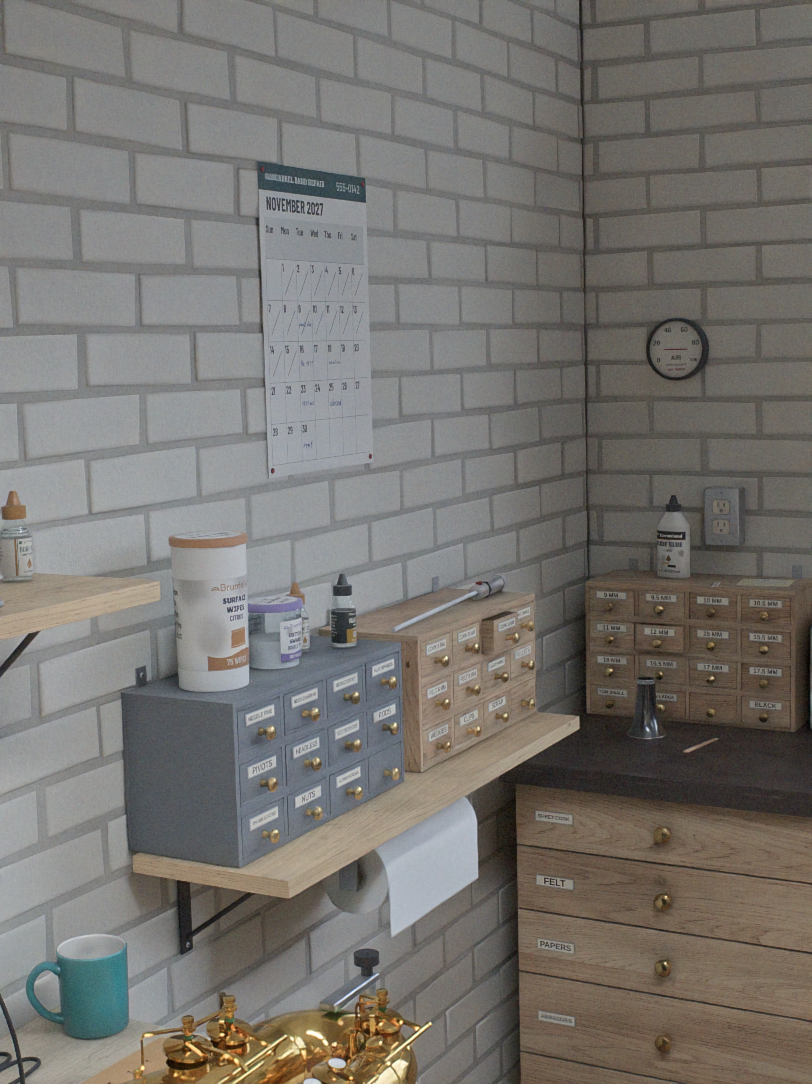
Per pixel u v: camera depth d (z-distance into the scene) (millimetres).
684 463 3214
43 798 1865
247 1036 1439
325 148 2363
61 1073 1696
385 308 2543
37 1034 1796
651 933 2789
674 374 3182
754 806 2640
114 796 1980
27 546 1712
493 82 2859
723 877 2713
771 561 3153
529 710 2672
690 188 3141
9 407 1789
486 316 2867
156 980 2065
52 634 1866
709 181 3122
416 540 2660
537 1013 2915
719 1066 2757
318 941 2422
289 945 2355
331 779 2107
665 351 3185
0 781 1795
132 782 1986
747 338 3124
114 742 1972
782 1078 2705
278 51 2245
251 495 2225
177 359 2062
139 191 1979
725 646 3040
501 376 2930
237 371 2180
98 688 1942
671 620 3086
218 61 2120
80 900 1928
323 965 2442
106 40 1915
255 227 2211
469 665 2463
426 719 2342
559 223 3152
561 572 3213
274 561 2281
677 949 2769
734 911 2711
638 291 3219
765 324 3106
